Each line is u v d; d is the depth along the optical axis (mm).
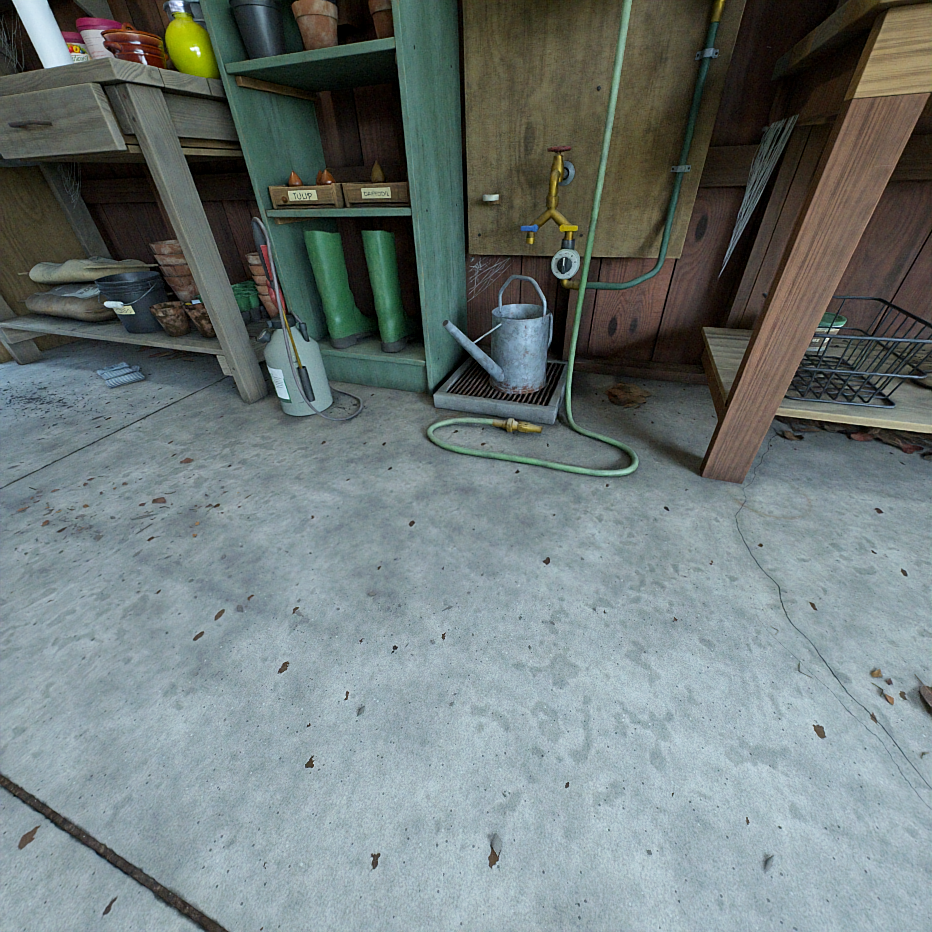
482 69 1119
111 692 613
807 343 760
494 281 1538
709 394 1343
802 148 1009
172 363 1752
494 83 1127
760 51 1003
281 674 626
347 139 1437
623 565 775
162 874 449
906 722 545
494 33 1070
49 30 948
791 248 694
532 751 531
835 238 666
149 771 528
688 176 1095
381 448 1142
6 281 1798
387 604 722
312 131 1341
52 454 1176
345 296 1393
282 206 1234
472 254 1510
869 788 489
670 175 1107
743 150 1078
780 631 656
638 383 1431
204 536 879
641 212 1175
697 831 463
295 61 977
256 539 866
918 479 953
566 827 469
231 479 1046
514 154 1202
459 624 685
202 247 1144
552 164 1072
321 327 1547
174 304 1454
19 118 1011
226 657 652
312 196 1179
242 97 1097
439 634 672
